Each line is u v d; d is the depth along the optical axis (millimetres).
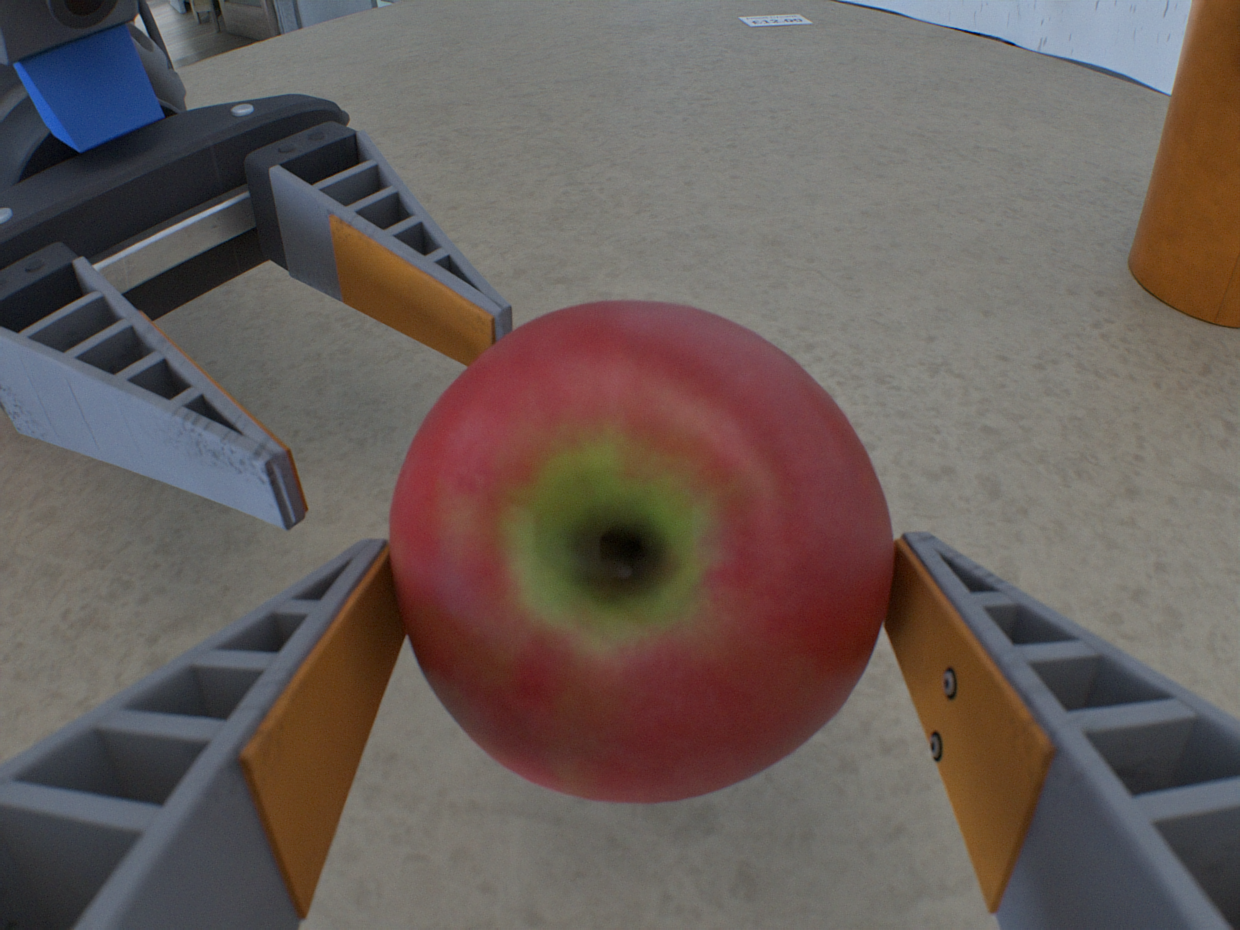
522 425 92
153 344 132
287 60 667
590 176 402
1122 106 477
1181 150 262
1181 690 68
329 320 315
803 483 89
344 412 270
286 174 172
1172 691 68
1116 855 52
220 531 231
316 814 80
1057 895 60
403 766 173
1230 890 56
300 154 179
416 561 95
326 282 183
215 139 176
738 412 89
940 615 92
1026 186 376
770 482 88
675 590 90
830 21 636
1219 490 216
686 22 644
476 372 100
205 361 301
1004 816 71
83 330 138
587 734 87
